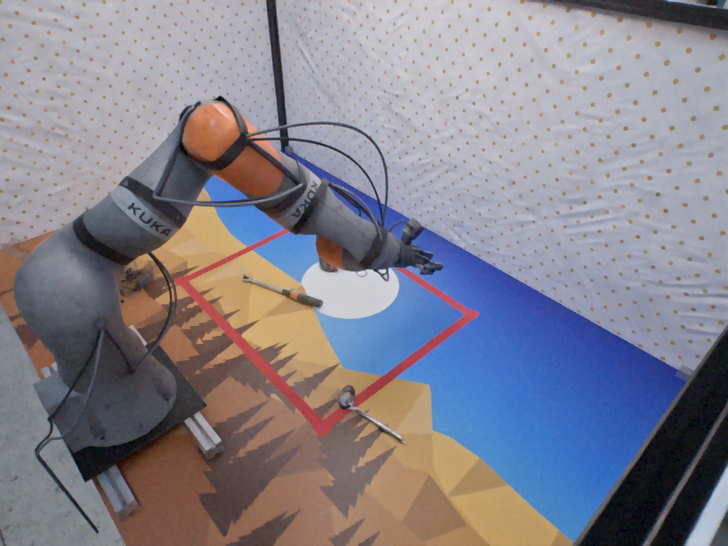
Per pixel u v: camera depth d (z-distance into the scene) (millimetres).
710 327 1225
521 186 1457
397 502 1046
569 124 1267
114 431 1074
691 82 1033
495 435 1174
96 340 906
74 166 1748
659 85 1079
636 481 208
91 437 1075
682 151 1101
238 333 1419
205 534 991
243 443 1148
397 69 1620
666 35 1030
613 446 1157
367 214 1130
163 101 1853
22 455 1912
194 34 1813
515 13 1247
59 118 1644
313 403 1237
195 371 1310
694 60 1013
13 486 1817
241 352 1364
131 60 1709
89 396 937
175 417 1147
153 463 1107
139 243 910
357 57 1735
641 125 1141
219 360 1340
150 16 1684
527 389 1280
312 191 1016
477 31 1346
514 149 1420
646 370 1336
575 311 1508
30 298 854
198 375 1300
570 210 1371
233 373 1306
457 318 1480
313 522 1012
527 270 1579
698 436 233
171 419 1142
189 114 888
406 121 1692
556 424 1200
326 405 1233
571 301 1503
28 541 1671
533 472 1103
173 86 1851
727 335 275
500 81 1360
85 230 906
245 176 895
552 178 1370
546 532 1004
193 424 1140
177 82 1854
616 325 1422
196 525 1004
